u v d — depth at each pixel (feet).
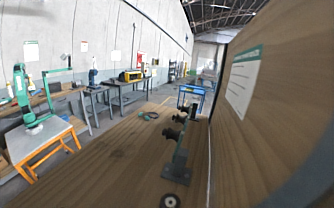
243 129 0.837
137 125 2.169
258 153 0.516
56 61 3.571
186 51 36.526
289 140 0.301
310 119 0.209
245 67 1.015
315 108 0.191
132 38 9.178
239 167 0.685
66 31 3.515
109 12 5.641
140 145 1.636
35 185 0.450
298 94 0.292
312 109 0.205
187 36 33.290
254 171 0.483
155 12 11.355
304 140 0.217
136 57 10.753
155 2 10.497
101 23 5.464
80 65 5.118
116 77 8.676
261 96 0.643
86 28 4.603
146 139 1.800
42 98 2.202
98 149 1.353
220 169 1.066
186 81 28.095
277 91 0.460
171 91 16.029
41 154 2.168
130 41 9.054
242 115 0.925
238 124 0.977
